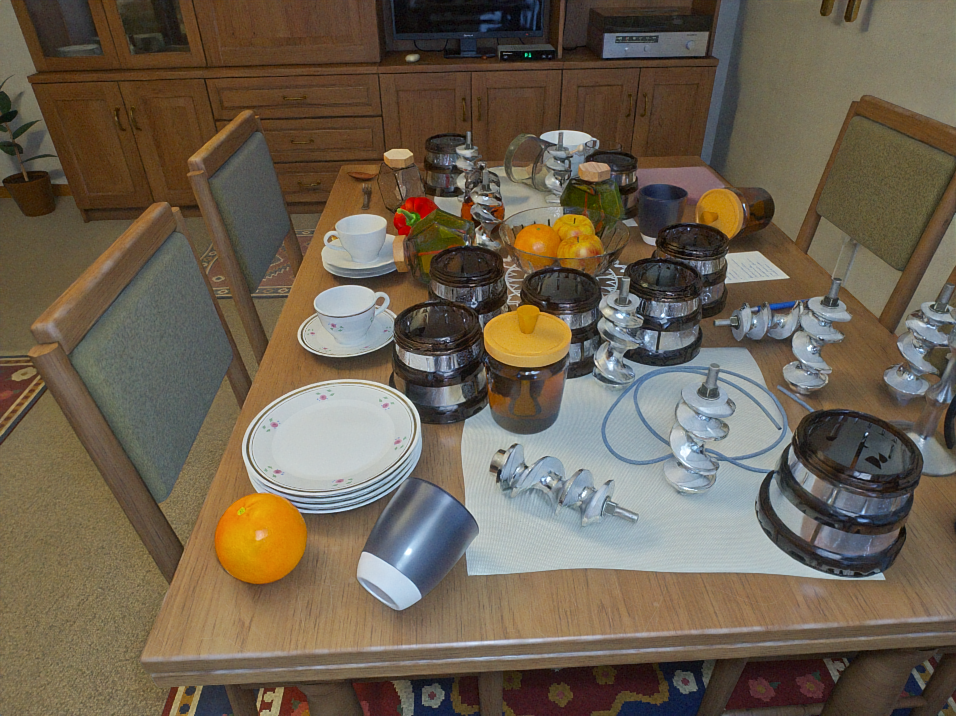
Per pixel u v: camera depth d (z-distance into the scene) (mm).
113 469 676
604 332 768
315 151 3162
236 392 1054
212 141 1106
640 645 544
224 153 1123
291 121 3069
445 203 1363
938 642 566
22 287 2737
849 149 1355
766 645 556
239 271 1123
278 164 3181
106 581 1497
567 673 1293
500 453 660
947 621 546
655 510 649
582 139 1506
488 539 621
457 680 1284
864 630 547
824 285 1041
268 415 719
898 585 572
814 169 2668
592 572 589
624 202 1260
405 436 688
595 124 3144
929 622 546
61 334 614
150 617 1417
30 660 1336
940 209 1127
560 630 541
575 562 597
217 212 1062
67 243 3114
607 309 752
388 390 751
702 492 648
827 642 557
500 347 681
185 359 837
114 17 2854
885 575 581
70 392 620
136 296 742
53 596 1464
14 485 1760
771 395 795
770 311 875
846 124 1380
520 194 1403
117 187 3211
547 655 549
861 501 547
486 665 552
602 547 611
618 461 709
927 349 756
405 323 792
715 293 952
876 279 2300
